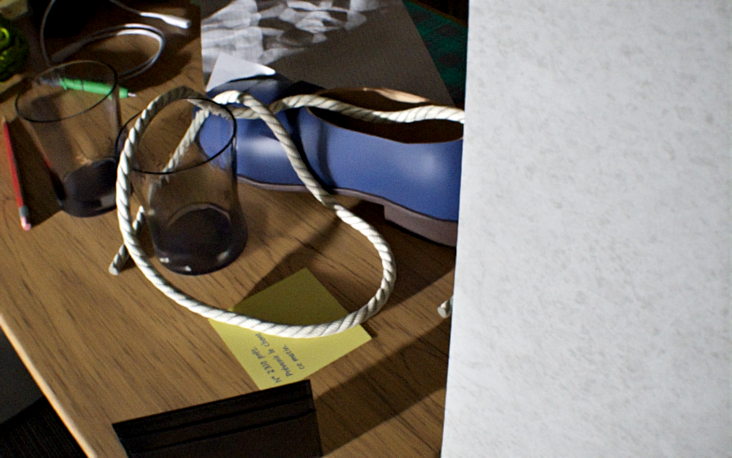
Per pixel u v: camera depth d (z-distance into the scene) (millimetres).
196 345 480
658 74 190
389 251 524
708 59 175
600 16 195
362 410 443
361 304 501
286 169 566
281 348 477
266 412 375
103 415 442
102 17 808
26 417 1556
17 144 643
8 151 625
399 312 496
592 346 268
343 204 571
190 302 486
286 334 478
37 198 588
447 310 486
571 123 223
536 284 276
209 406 362
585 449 304
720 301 211
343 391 453
